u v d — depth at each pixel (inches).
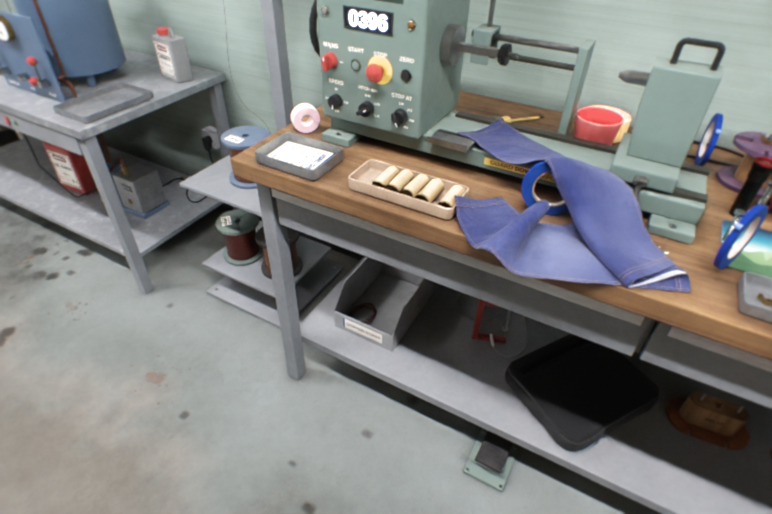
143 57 82.26
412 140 44.72
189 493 54.05
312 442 59.05
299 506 53.20
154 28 79.57
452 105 47.92
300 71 69.81
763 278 31.88
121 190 82.48
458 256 38.51
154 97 68.86
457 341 62.68
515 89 56.13
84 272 82.11
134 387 64.63
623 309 33.80
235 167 45.11
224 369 67.18
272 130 79.07
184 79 73.40
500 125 45.21
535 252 34.64
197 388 64.71
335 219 44.73
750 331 29.51
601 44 49.38
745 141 41.10
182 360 68.24
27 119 64.80
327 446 58.69
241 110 80.06
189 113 86.96
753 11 42.31
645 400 53.31
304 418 61.56
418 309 65.37
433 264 41.75
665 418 54.53
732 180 42.71
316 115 48.59
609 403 52.92
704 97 33.62
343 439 59.43
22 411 61.55
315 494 54.24
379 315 65.77
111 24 70.20
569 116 43.97
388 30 38.72
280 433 59.89
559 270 33.25
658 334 34.65
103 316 74.41
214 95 77.73
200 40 76.04
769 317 29.65
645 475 49.38
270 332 72.57
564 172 35.34
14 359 67.81
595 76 51.26
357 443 59.06
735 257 34.08
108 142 105.60
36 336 71.09
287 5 64.90
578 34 49.90
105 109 62.99
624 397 53.56
